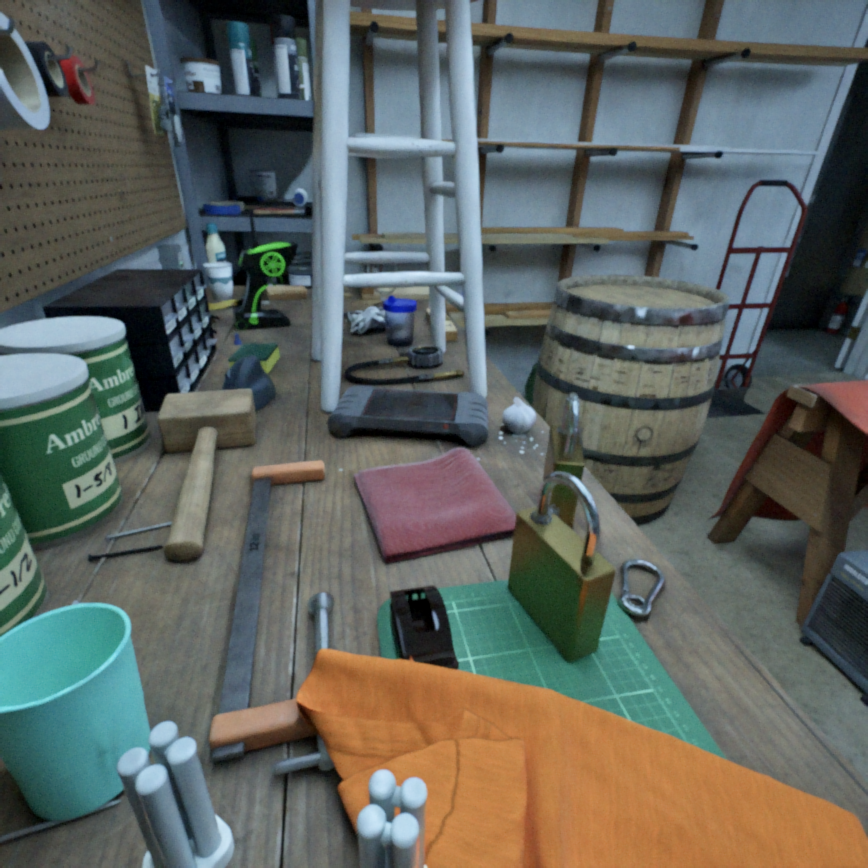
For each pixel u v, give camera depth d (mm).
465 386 941
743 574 1827
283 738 348
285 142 2331
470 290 806
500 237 2427
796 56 2353
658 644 435
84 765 297
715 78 2569
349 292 1625
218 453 698
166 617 446
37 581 444
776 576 1825
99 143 995
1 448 467
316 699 352
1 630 409
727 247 2756
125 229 1086
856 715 1370
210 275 1441
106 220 996
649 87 2527
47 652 329
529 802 311
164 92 1448
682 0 2394
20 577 421
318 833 307
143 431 698
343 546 534
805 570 1596
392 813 225
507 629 438
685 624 455
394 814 228
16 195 715
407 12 2210
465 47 684
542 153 2563
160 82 1437
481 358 853
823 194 4271
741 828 308
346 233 2550
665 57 2381
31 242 741
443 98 2374
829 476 1488
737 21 2478
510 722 349
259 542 516
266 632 434
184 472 654
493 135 2483
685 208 2835
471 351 848
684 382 1755
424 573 501
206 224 1494
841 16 2562
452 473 634
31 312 765
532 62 2381
